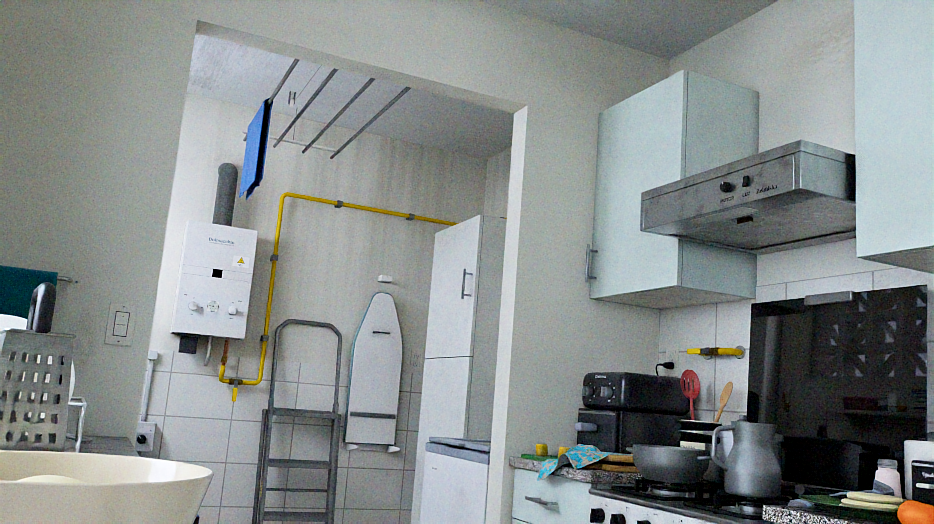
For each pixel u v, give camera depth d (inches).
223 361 146.04
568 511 89.96
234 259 147.19
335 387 155.96
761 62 104.99
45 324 29.11
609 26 114.16
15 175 82.77
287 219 158.39
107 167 86.68
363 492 157.85
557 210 110.99
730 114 101.72
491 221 140.51
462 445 115.32
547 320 108.06
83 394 82.92
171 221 148.91
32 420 28.46
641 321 114.78
